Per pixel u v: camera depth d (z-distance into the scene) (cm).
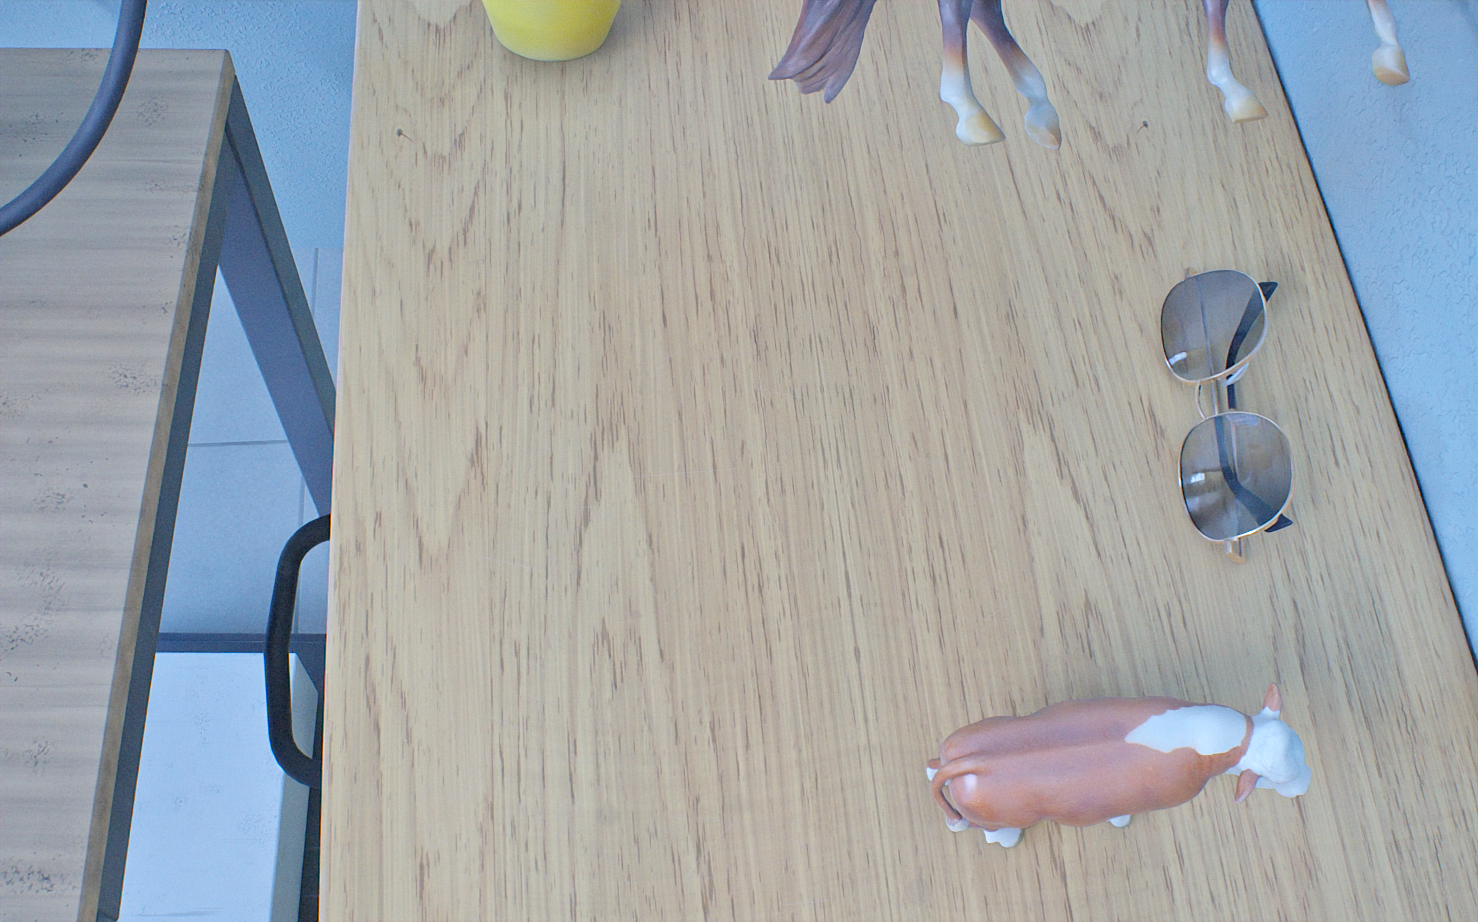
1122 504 59.8
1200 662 56.8
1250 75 72.1
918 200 66.2
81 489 53.4
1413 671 57.5
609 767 52.7
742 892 51.0
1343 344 64.8
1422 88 60.5
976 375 62.0
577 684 54.0
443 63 67.3
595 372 60.3
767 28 70.2
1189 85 71.3
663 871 51.1
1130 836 53.3
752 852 51.7
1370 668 57.4
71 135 60.9
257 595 143.8
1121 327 64.0
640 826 51.8
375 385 59.0
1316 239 67.5
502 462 58.0
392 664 53.7
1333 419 62.8
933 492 59.2
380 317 60.6
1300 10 70.5
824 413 60.4
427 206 63.4
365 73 66.6
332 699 52.8
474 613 54.9
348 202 63.2
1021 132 68.7
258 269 74.2
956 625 56.6
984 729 47.8
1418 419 62.3
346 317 60.4
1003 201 66.6
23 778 48.2
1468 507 58.8
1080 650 56.6
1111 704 48.9
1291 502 60.6
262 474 150.0
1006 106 69.4
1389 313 64.2
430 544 56.0
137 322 56.9
